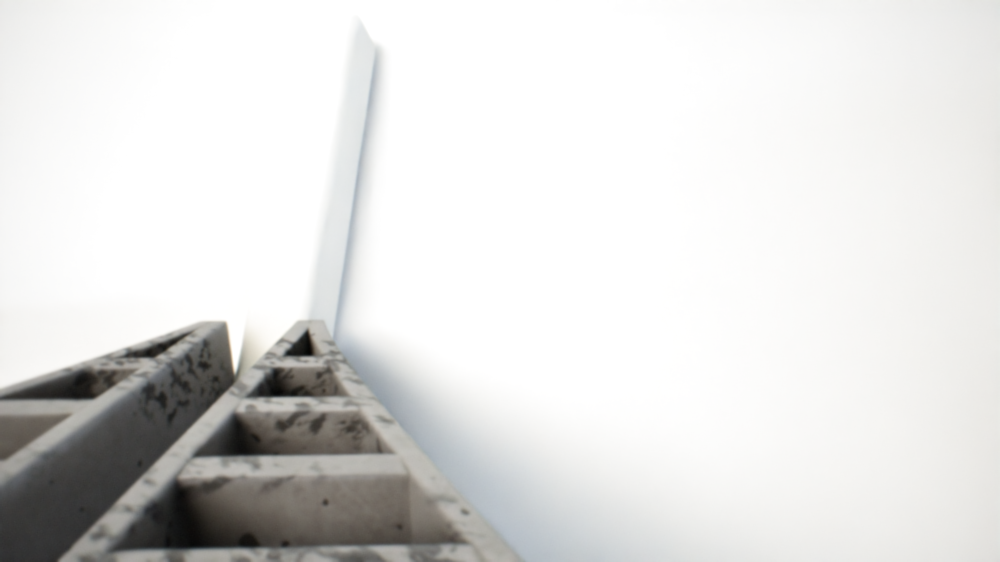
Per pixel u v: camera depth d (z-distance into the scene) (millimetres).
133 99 135
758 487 88
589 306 102
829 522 85
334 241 107
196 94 133
